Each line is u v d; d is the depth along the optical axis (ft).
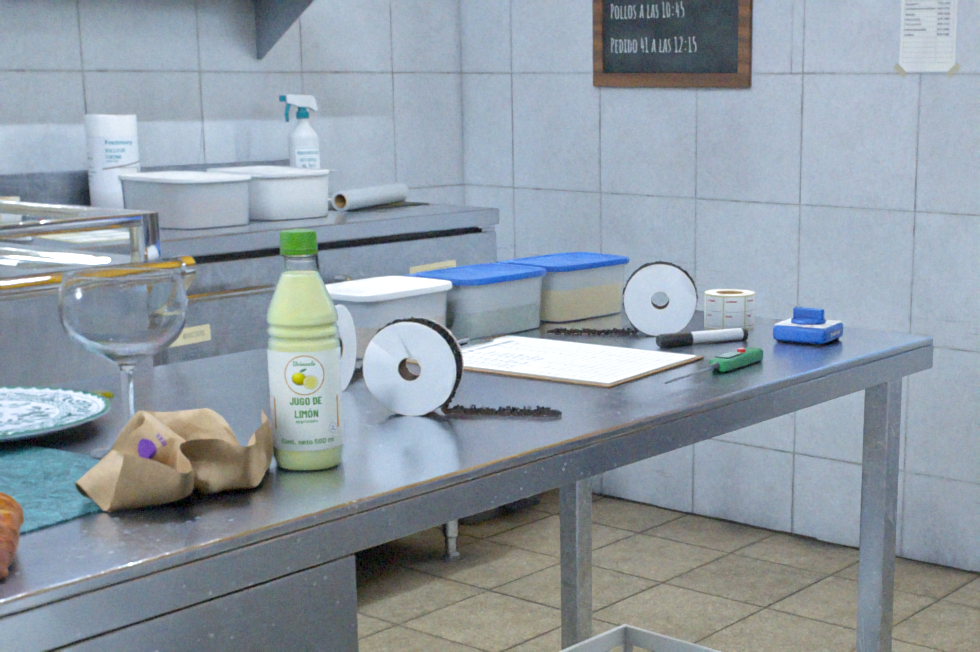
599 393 5.700
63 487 4.350
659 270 6.889
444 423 5.199
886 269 12.590
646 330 6.950
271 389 4.540
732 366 6.128
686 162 13.595
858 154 12.557
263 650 4.071
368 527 4.299
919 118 12.175
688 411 5.489
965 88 11.897
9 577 3.591
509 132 14.772
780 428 13.497
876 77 12.336
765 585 12.281
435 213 11.653
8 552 3.615
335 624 4.267
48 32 11.498
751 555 13.053
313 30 13.493
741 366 6.205
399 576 12.473
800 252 13.055
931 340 6.974
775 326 6.793
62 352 6.506
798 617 11.561
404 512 4.406
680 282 6.901
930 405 12.569
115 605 3.665
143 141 12.276
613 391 5.737
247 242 10.249
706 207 13.551
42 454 4.727
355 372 5.974
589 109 14.141
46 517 4.054
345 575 4.272
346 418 5.270
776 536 13.594
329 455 4.576
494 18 14.632
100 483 4.141
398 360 5.273
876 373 6.593
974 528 12.527
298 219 11.130
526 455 4.806
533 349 6.529
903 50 12.149
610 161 14.101
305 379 4.490
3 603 3.431
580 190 14.374
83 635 3.605
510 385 5.842
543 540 13.458
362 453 4.782
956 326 12.302
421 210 11.910
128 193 11.523
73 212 7.074
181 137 12.556
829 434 13.204
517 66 14.565
